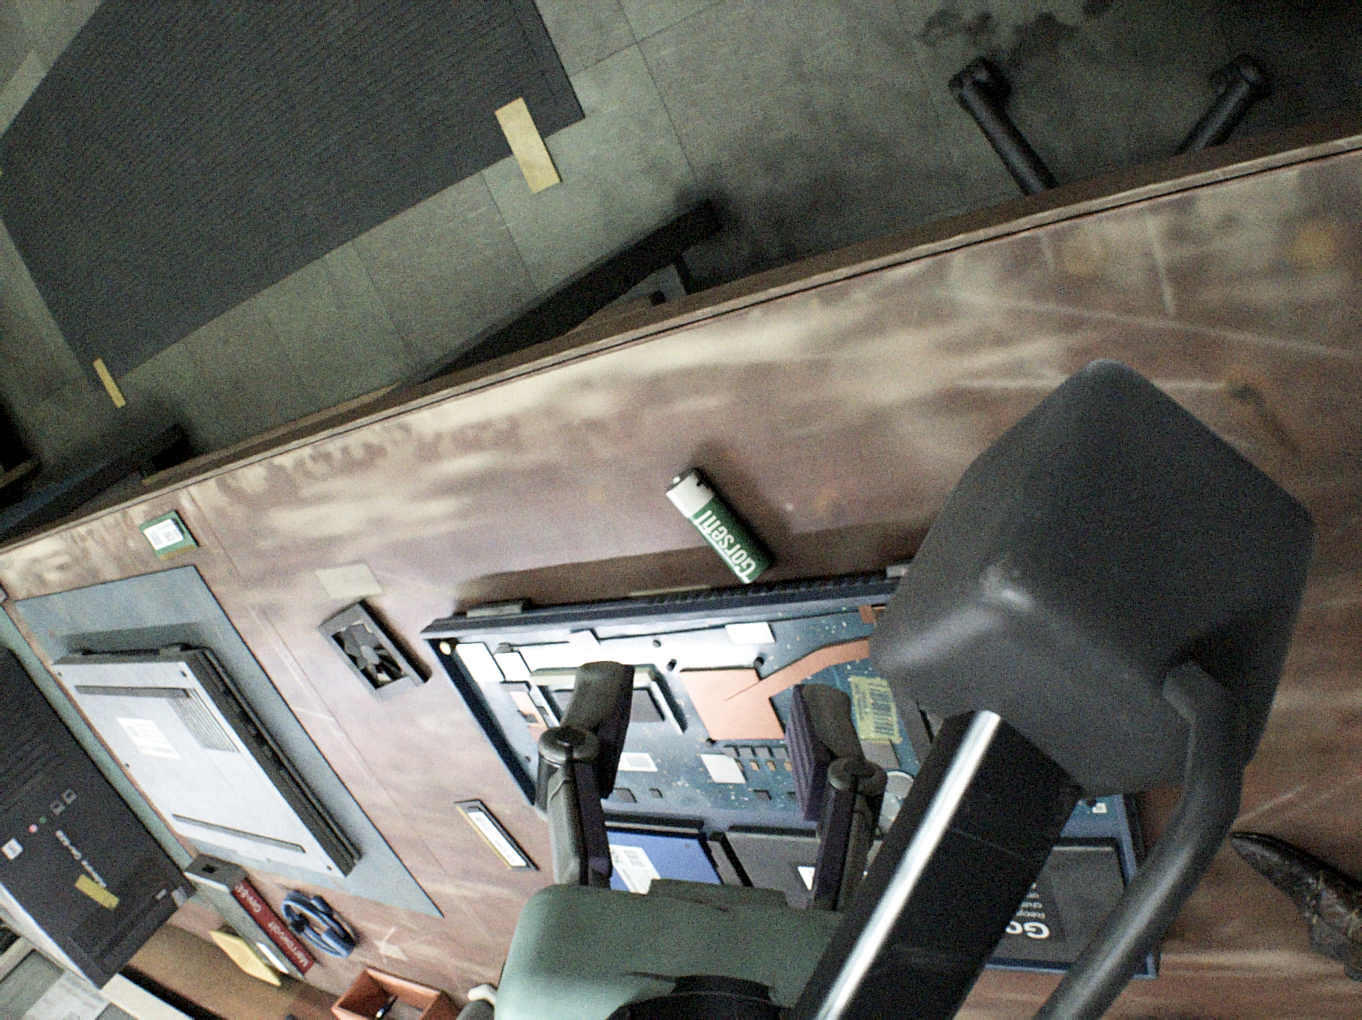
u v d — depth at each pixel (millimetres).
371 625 532
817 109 1003
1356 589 272
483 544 454
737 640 388
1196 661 57
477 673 488
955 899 71
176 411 1908
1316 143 218
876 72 953
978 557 60
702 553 393
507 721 502
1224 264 245
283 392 1695
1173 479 62
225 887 929
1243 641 58
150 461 1866
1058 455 61
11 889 913
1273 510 63
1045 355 284
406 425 434
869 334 308
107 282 1782
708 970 109
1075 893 374
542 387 384
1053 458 61
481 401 404
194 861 1000
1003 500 64
